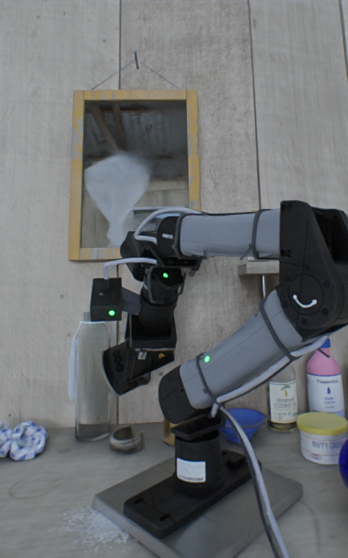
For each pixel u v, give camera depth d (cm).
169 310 57.6
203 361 45.7
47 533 42.9
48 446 65.9
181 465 46.1
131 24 92.0
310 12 96.0
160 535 38.9
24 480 54.6
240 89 90.9
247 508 43.4
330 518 43.6
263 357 39.4
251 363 40.3
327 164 89.0
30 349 77.5
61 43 89.8
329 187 88.0
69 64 89.0
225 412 46.4
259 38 93.7
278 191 87.0
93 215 80.5
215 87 90.6
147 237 56.5
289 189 87.3
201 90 90.2
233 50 92.6
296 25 95.0
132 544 40.4
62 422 75.6
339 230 41.2
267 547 39.2
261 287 83.0
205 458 45.8
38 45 89.4
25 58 88.6
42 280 80.1
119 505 44.8
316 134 90.2
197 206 81.5
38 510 47.2
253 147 88.5
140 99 85.1
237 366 41.5
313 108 91.3
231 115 89.6
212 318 81.1
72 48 89.8
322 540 40.1
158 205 81.8
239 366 41.3
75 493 50.6
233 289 82.5
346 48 95.2
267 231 39.8
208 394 44.1
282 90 91.6
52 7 91.3
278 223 38.7
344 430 57.1
